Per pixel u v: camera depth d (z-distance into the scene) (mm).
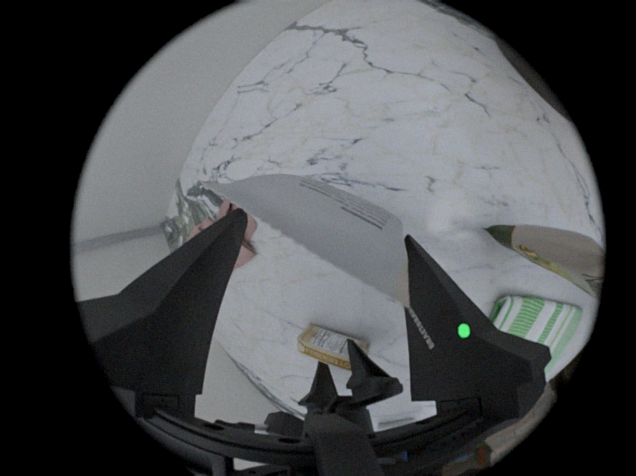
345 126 207
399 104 177
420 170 189
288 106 226
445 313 57
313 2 131
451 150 170
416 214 201
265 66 222
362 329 255
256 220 284
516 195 148
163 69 108
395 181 202
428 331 64
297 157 238
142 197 306
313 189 69
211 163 307
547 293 143
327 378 233
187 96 208
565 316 119
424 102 165
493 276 177
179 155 321
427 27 116
